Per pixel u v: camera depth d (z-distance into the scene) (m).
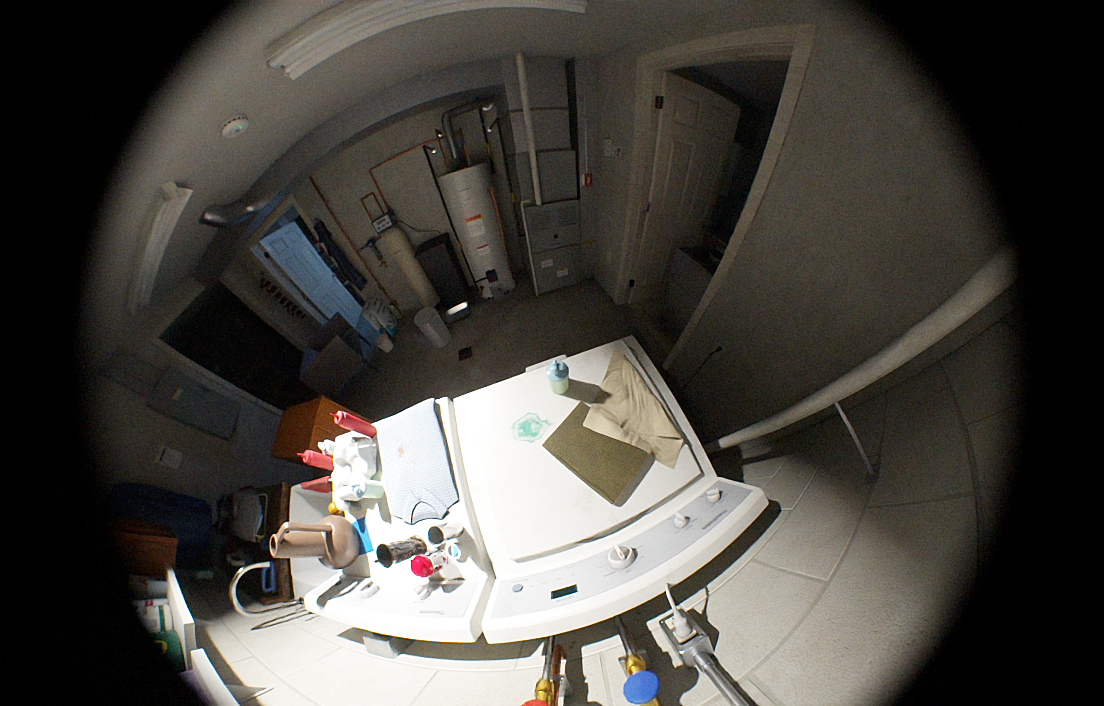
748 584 0.150
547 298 2.217
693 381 1.302
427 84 0.421
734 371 0.902
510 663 0.154
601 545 0.372
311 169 0.463
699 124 0.590
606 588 0.232
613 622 0.237
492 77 0.516
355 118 0.376
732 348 0.880
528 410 0.569
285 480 0.822
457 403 0.620
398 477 0.471
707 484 0.408
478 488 0.474
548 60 0.470
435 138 0.994
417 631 0.151
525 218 1.483
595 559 0.329
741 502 0.266
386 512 0.419
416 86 0.404
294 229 1.123
